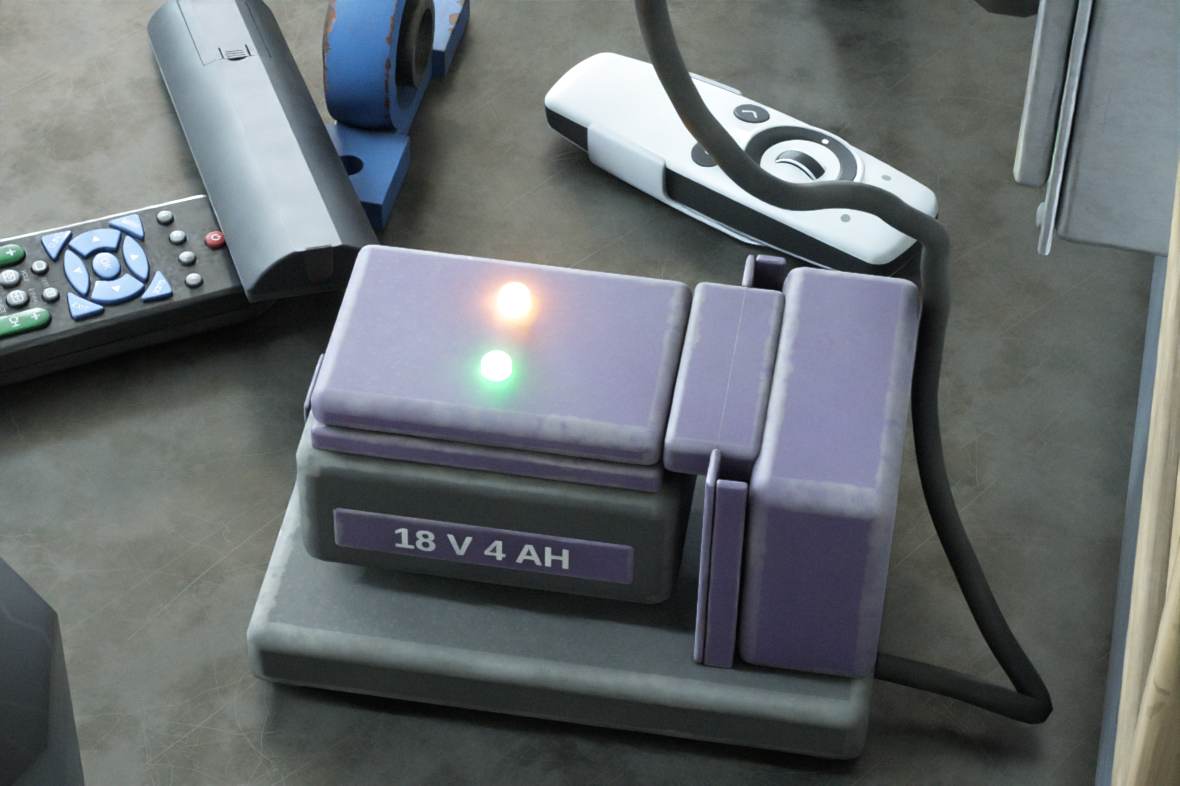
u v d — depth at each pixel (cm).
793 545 83.4
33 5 115.2
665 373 85.5
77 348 99.2
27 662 16.8
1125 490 97.2
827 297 88.0
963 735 89.5
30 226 105.7
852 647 86.0
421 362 85.6
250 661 89.3
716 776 88.2
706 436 83.6
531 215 106.7
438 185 107.8
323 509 87.3
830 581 84.2
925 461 90.8
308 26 114.5
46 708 16.6
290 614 88.8
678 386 85.2
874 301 87.9
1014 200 107.8
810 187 85.1
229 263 101.3
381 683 88.7
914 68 113.4
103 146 109.0
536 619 88.9
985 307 103.5
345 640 88.2
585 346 86.2
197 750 88.5
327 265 97.9
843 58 113.7
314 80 112.1
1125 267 105.2
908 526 95.8
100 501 95.9
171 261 101.3
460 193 107.5
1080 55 68.3
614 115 107.1
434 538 87.3
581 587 87.9
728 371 85.6
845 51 114.1
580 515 85.7
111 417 98.7
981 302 103.7
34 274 100.7
